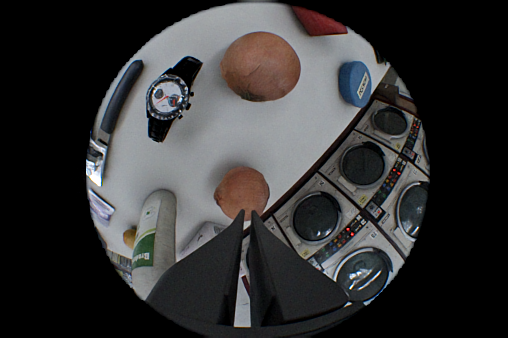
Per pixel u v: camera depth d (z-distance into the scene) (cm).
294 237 136.9
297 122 19.3
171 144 14.0
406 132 85.1
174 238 12.6
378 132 116.7
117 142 10.0
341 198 126.2
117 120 8.8
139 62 6.1
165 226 12.0
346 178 127.8
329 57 14.0
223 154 17.7
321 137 23.1
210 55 10.0
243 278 147.6
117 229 15.4
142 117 10.5
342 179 131.3
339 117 22.1
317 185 154.2
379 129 116.0
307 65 14.2
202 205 21.1
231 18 7.6
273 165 22.2
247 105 15.2
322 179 153.2
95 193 10.2
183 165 16.1
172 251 10.6
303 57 13.3
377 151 111.0
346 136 154.0
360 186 112.5
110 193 12.1
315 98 17.9
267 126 17.9
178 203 18.9
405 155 84.5
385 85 106.6
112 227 14.5
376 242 78.6
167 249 10.1
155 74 8.6
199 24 6.9
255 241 5.9
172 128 13.0
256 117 16.5
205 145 16.0
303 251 124.6
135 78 7.1
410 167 76.2
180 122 13.1
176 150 14.6
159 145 13.3
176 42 7.4
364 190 111.0
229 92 13.5
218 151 17.2
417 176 66.8
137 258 7.5
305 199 153.2
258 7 7.0
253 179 15.2
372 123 126.4
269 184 24.4
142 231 10.2
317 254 113.1
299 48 12.3
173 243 11.7
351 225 105.1
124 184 13.0
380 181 98.4
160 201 14.1
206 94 12.6
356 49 13.6
